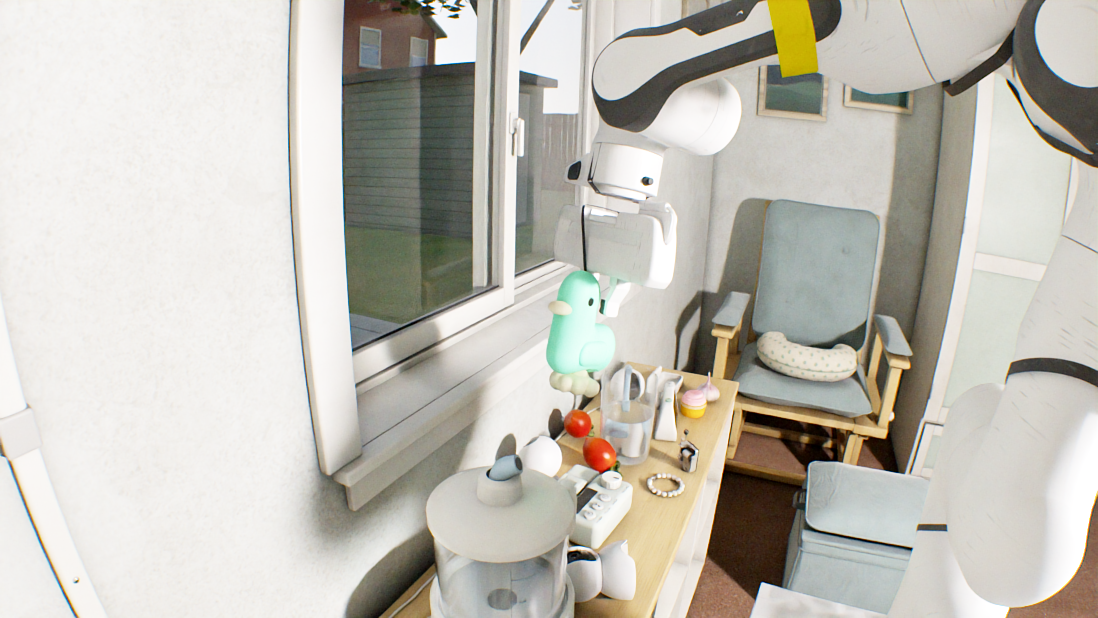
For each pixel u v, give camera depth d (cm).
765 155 246.8
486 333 102.6
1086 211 28.8
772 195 250.1
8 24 22.0
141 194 34.6
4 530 25.6
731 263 266.6
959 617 36.4
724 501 201.8
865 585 129.4
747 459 230.7
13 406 25.8
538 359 103.3
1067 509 26.1
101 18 28.1
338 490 60.0
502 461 54.8
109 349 33.7
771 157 245.8
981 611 35.9
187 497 41.3
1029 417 30.5
